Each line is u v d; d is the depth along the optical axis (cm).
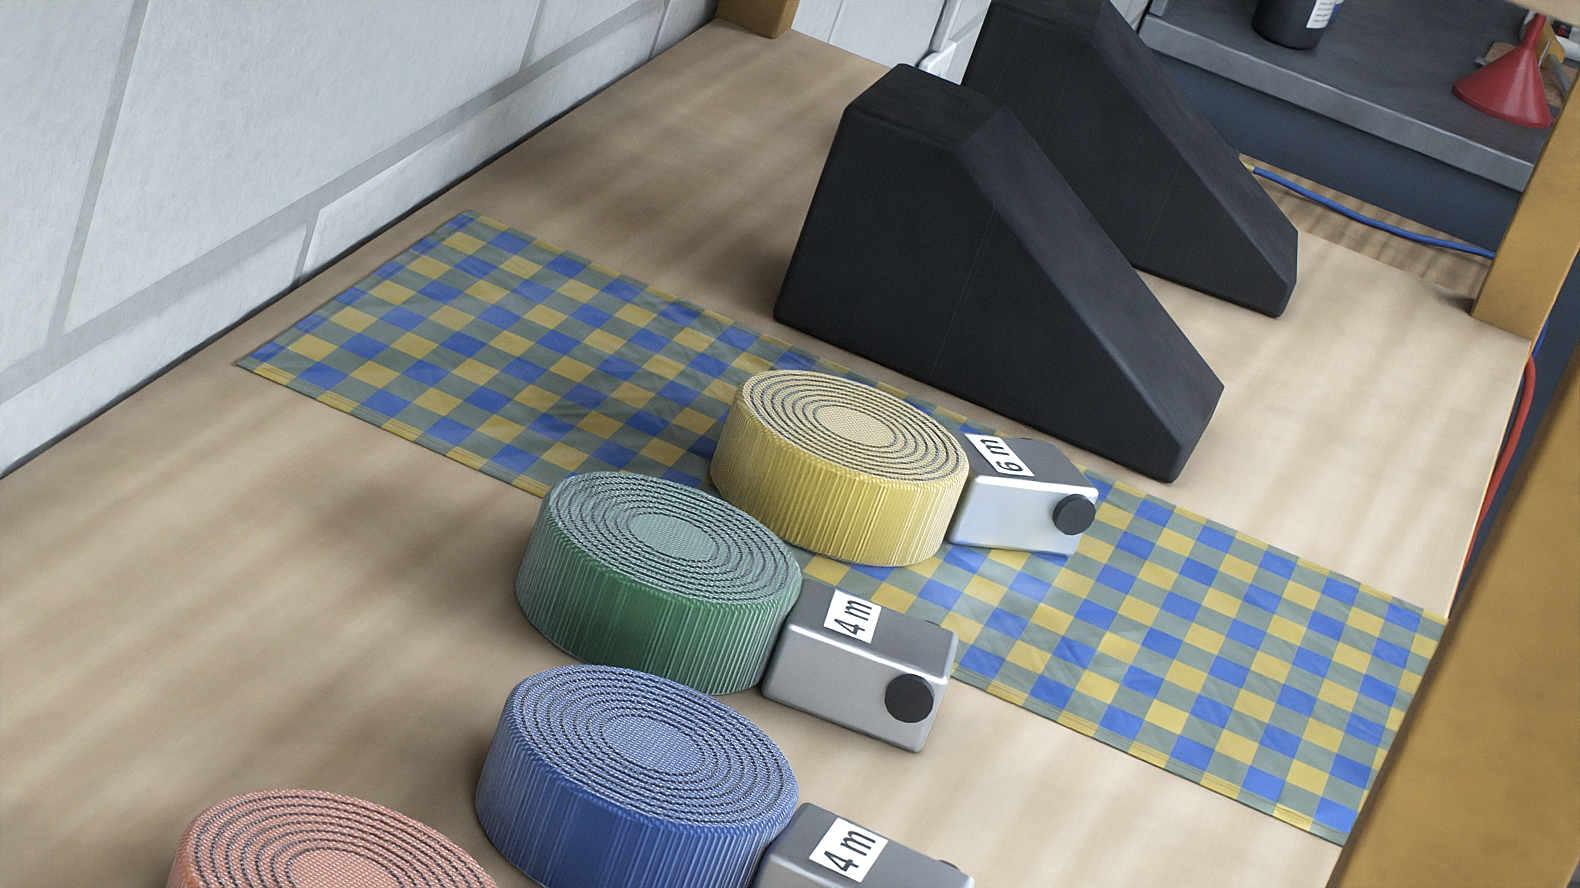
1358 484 147.9
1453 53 409.3
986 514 129.0
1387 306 171.4
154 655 105.0
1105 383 140.8
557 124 159.9
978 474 128.3
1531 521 58.0
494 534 119.3
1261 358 158.9
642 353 137.7
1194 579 133.3
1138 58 166.4
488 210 147.3
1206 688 124.6
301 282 136.2
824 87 177.1
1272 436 150.1
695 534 115.4
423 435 124.7
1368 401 157.9
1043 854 110.0
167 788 98.4
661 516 115.9
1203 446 146.6
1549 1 55.5
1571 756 59.0
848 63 182.2
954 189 140.5
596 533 113.3
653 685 104.8
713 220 154.3
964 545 129.8
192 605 108.5
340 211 136.7
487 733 106.6
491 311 137.1
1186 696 123.5
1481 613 58.8
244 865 89.3
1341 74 385.0
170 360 124.8
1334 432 152.9
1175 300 162.8
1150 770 117.6
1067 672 122.4
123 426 118.5
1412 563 141.5
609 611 111.5
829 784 110.1
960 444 130.3
